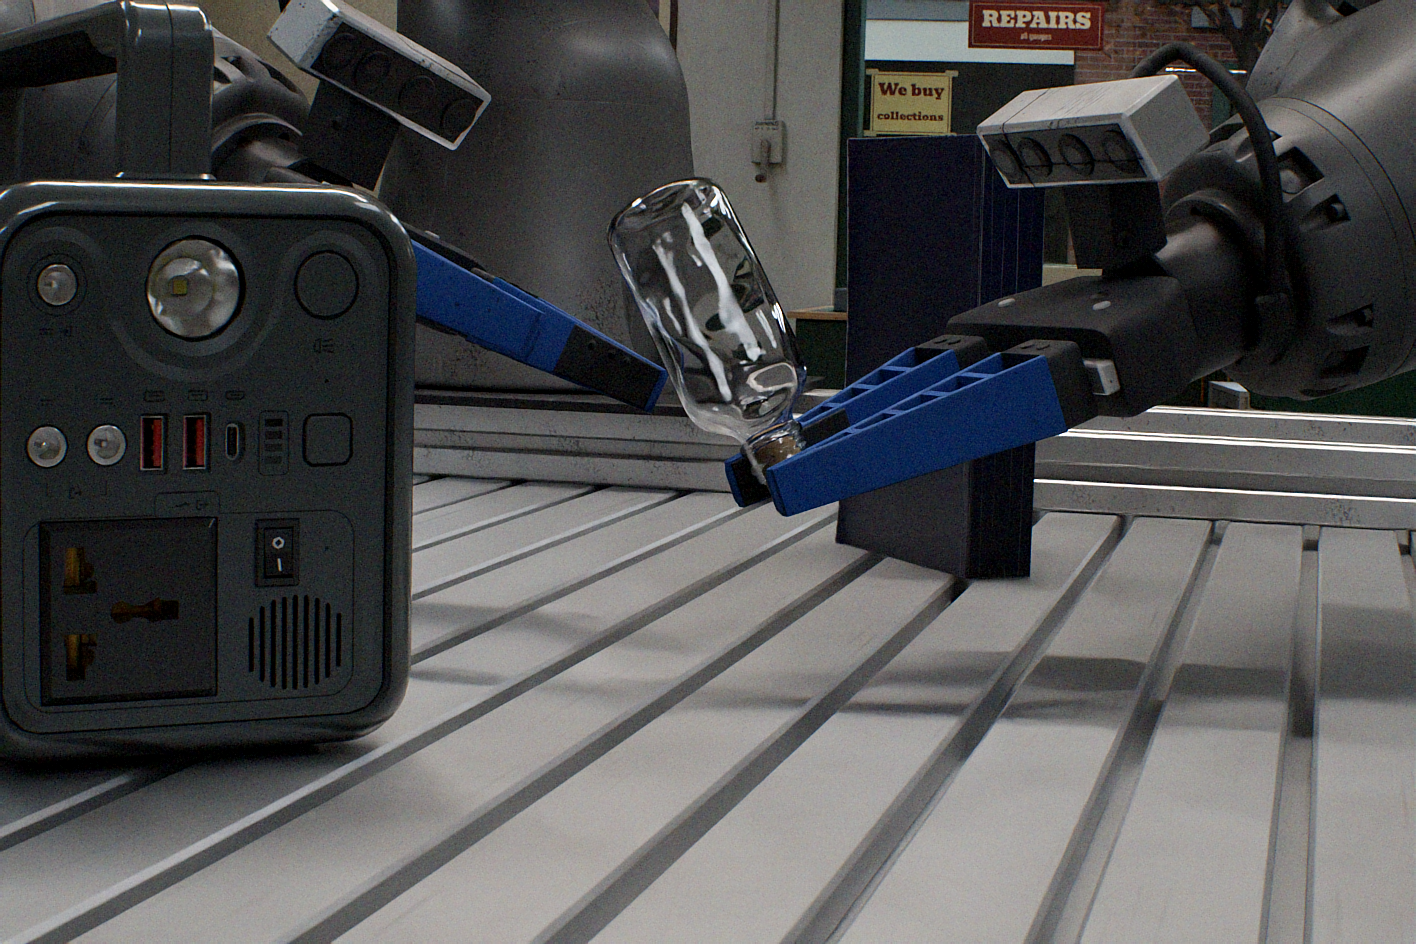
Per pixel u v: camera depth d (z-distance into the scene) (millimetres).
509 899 488
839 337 7145
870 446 714
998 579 969
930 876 517
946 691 729
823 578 958
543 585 916
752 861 525
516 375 1276
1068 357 721
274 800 563
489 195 1296
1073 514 1203
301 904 477
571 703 693
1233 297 765
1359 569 1026
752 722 675
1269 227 753
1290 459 1180
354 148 848
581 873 510
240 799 562
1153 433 1220
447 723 671
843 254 7774
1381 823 570
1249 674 769
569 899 490
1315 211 758
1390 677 768
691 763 620
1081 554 1052
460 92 871
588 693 709
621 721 677
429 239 843
